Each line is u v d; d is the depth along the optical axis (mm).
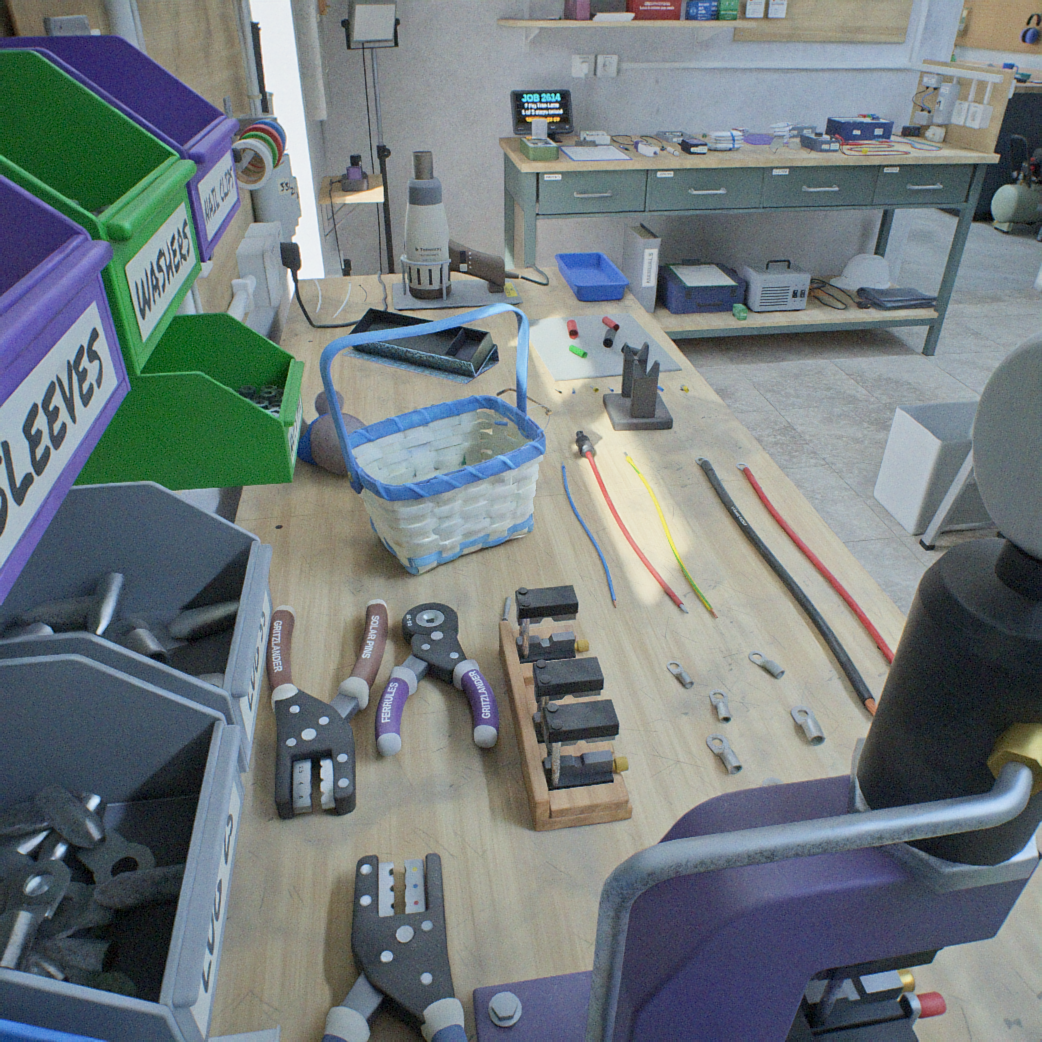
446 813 575
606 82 3468
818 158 3095
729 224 3888
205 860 238
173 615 382
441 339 1271
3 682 261
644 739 632
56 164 281
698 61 3476
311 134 2693
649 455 1015
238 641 318
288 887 526
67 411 174
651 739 632
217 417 470
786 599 777
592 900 519
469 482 745
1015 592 241
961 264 4943
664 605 769
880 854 293
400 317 1295
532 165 2953
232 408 468
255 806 579
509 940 497
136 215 215
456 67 3350
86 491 349
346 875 534
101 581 364
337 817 572
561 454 1017
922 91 3514
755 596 781
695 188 3121
